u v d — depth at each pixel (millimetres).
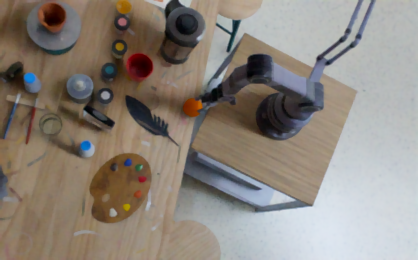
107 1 2104
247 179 2608
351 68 3147
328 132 2211
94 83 2026
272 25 3092
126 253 1924
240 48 2203
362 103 3116
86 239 1904
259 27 3072
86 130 1983
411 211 3042
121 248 1924
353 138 3057
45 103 1971
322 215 2921
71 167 1944
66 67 2015
